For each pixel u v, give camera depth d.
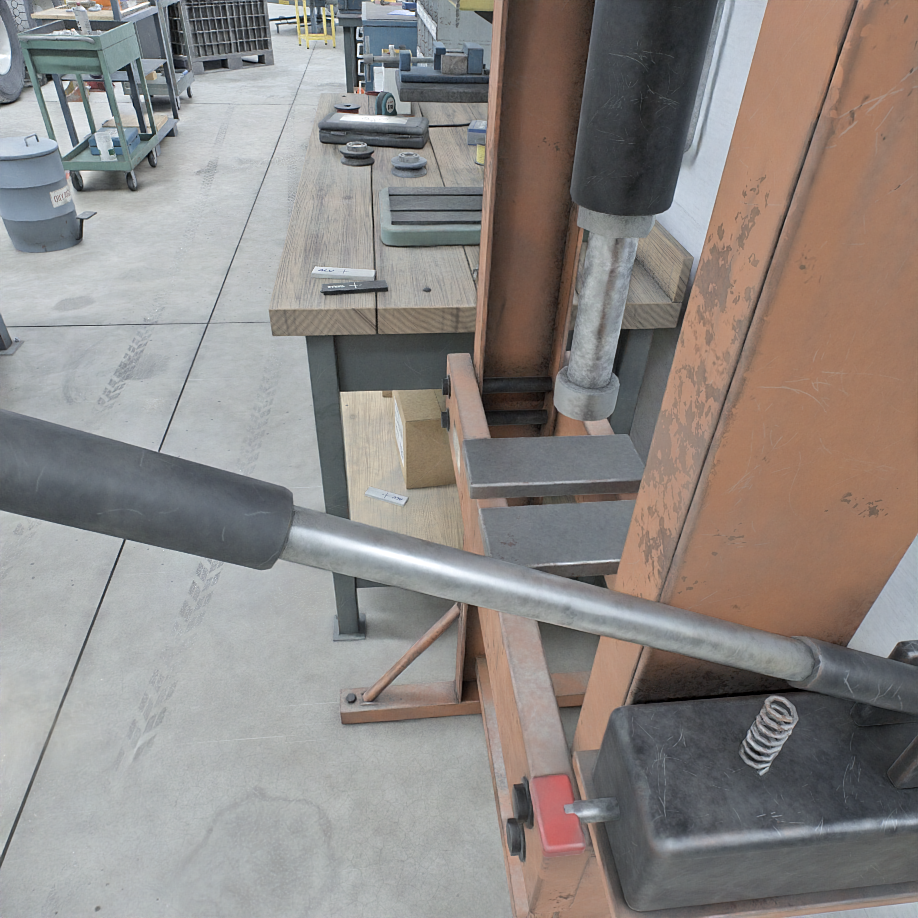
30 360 2.674
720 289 0.282
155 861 1.273
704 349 0.297
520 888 1.131
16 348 2.730
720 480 0.302
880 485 0.315
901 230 0.237
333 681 1.587
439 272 1.237
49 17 4.290
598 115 0.501
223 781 1.395
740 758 0.353
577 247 0.879
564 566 0.675
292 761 1.433
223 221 3.969
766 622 0.372
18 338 2.808
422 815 1.354
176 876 1.254
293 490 2.114
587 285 0.598
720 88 1.095
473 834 1.329
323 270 1.206
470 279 1.217
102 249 3.580
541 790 0.371
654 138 0.496
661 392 1.373
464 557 0.235
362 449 1.926
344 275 1.194
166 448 2.260
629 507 0.743
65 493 0.185
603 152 0.511
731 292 0.273
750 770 0.348
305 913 1.214
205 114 6.110
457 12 1.210
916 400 0.285
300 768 1.421
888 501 0.322
